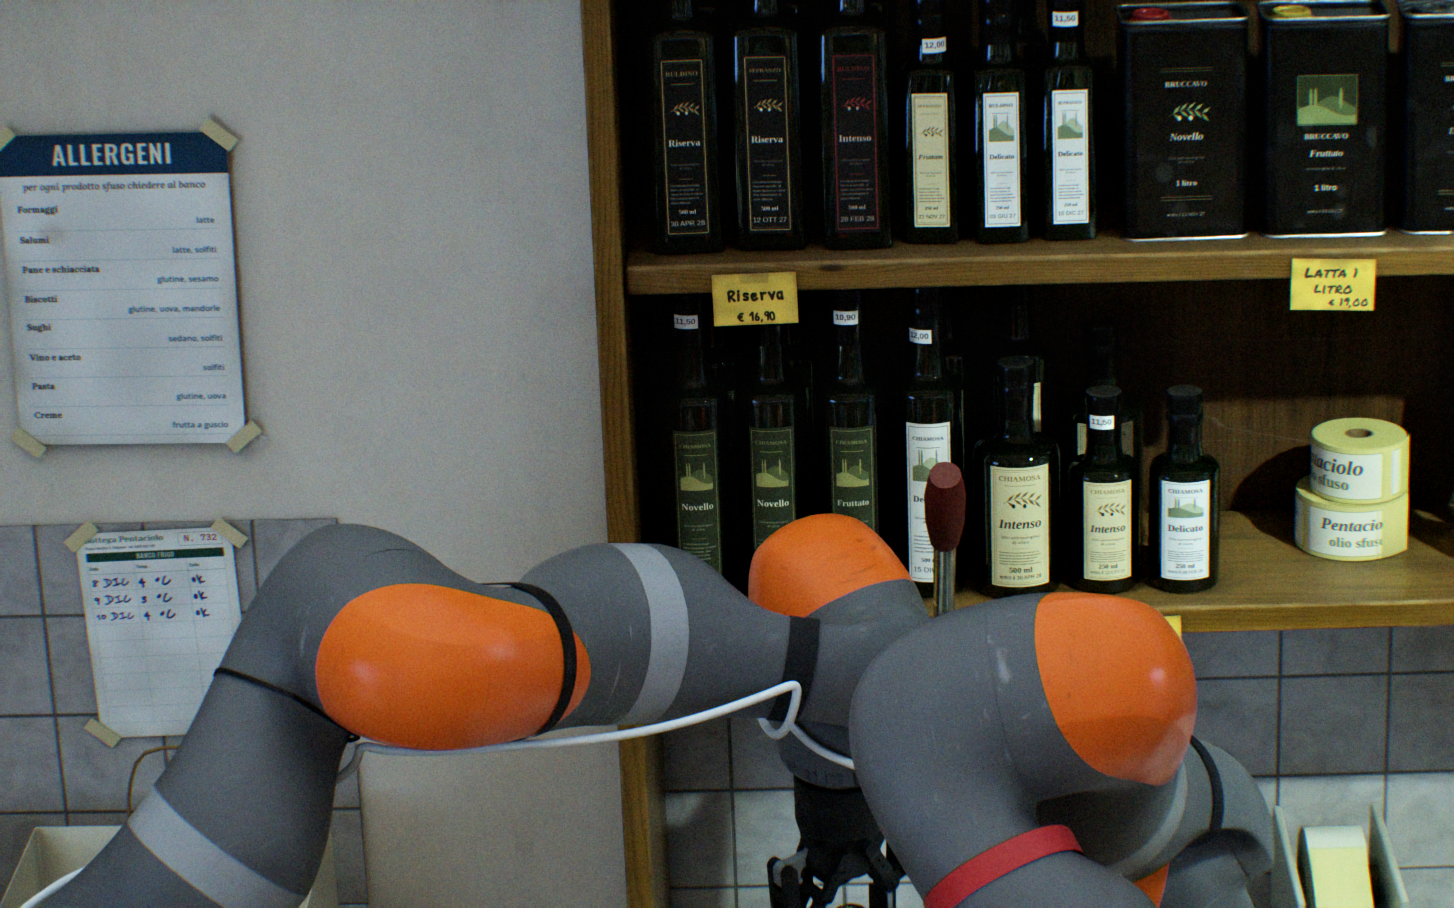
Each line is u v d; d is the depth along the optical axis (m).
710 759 3.506
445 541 3.450
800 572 2.827
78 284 3.362
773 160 3.097
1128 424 3.273
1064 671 2.367
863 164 3.092
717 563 3.223
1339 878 3.354
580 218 3.339
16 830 3.557
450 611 2.584
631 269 3.099
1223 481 3.397
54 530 3.448
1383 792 3.499
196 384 3.392
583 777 3.528
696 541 3.211
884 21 3.069
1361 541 3.264
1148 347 3.354
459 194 3.335
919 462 3.187
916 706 2.395
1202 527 3.196
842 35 3.055
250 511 3.445
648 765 3.260
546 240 3.347
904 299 3.345
